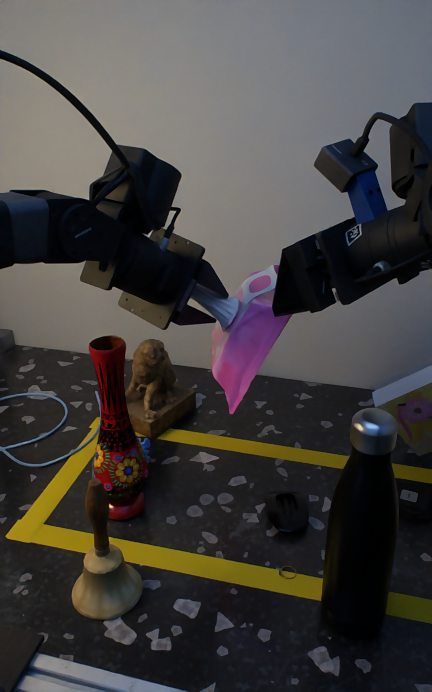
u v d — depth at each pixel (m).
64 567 0.763
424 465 0.929
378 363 1.096
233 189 1.028
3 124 1.087
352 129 0.937
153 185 0.607
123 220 0.608
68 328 1.245
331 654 0.654
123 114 1.021
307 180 0.988
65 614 0.703
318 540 0.797
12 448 0.980
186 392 1.056
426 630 0.678
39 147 1.088
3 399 1.107
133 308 0.710
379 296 1.041
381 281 0.597
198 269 0.700
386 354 1.084
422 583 0.734
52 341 1.271
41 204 0.509
